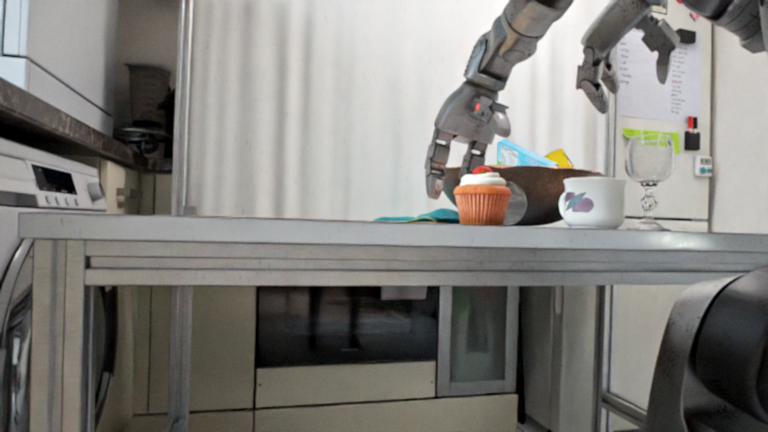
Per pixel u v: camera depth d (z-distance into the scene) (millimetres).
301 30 1394
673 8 1737
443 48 1488
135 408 1452
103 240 491
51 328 482
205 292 1501
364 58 1427
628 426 1690
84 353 494
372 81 1433
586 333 1647
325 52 1403
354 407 1603
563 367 1626
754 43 531
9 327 629
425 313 1675
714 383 336
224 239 509
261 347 1542
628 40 1688
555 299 1671
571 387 1633
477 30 1520
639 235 631
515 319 1759
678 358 357
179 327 1255
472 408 1705
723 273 676
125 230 487
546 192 968
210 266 526
